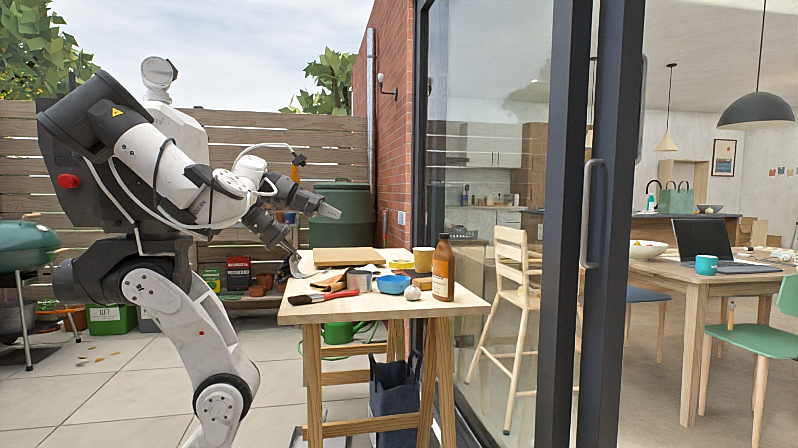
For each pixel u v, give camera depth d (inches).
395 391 65.71
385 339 123.31
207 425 39.94
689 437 75.21
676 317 148.26
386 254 83.78
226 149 140.13
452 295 48.06
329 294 48.77
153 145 30.67
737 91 232.08
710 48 164.17
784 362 109.38
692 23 140.32
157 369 101.20
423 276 61.66
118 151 30.54
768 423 80.09
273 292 136.74
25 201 129.73
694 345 76.48
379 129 142.74
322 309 44.63
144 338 122.06
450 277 47.72
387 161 127.58
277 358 108.55
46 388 91.00
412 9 98.00
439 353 52.83
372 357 68.44
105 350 112.72
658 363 107.88
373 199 147.79
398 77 109.75
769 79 207.31
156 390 90.67
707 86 222.01
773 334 78.24
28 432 74.63
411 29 98.40
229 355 41.50
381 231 140.46
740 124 98.52
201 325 40.06
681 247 85.72
